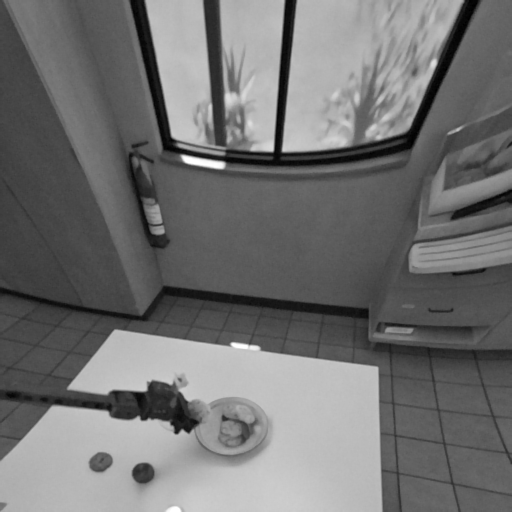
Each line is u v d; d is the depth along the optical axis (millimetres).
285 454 1083
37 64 1970
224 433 1072
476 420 2196
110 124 2361
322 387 1276
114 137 2384
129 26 2214
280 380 1305
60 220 2384
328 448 1095
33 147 2161
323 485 1009
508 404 2272
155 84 2330
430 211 1930
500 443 2082
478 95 2082
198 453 1091
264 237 2598
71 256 2561
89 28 2276
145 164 2399
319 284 2794
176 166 2436
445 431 2145
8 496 1010
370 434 1129
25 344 2766
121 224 2427
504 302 2151
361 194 2295
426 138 2145
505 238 1825
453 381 2425
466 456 2026
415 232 1926
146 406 848
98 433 1152
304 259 2658
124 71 2293
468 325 2271
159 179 2518
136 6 2229
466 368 2503
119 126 2429
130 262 2573
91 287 2732
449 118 2112
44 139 2113
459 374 2467
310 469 1045
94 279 2660
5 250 2726
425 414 2237
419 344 2441
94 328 2918
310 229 2484
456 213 1870
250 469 1049
